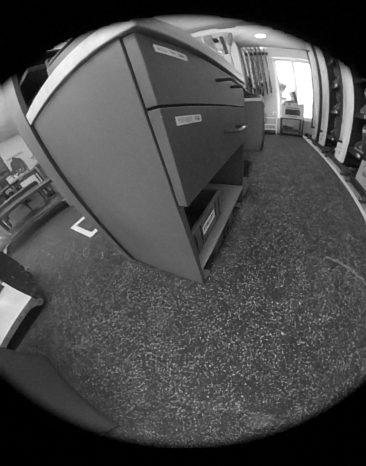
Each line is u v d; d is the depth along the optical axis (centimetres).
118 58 7.7
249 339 39.3
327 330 32.5
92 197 38.9
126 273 69.5
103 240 92.1
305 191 91.0
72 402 17.9
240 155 68.8
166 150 17.9
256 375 29.2
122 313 54.2
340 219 65.9
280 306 45.0
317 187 92.3
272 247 64.6
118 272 70.8
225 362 35.1
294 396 18.6
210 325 45.9
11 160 279.8
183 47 10.3
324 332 32.4
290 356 30.8
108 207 39.2
